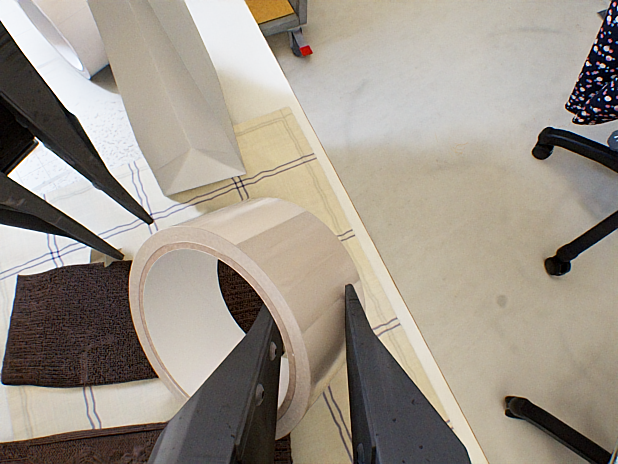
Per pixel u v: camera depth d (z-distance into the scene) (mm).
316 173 345
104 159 350
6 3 418
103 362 283
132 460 261
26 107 153
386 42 1398
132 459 262
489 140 1255
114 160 349
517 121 1282
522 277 1096
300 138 357
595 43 863
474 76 1346
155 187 339
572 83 1339
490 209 1169
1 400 279
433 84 1333
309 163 348
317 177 343
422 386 284
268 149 353
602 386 995
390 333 297
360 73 1347
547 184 1200
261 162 348
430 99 1310
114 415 276
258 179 342
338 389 283
